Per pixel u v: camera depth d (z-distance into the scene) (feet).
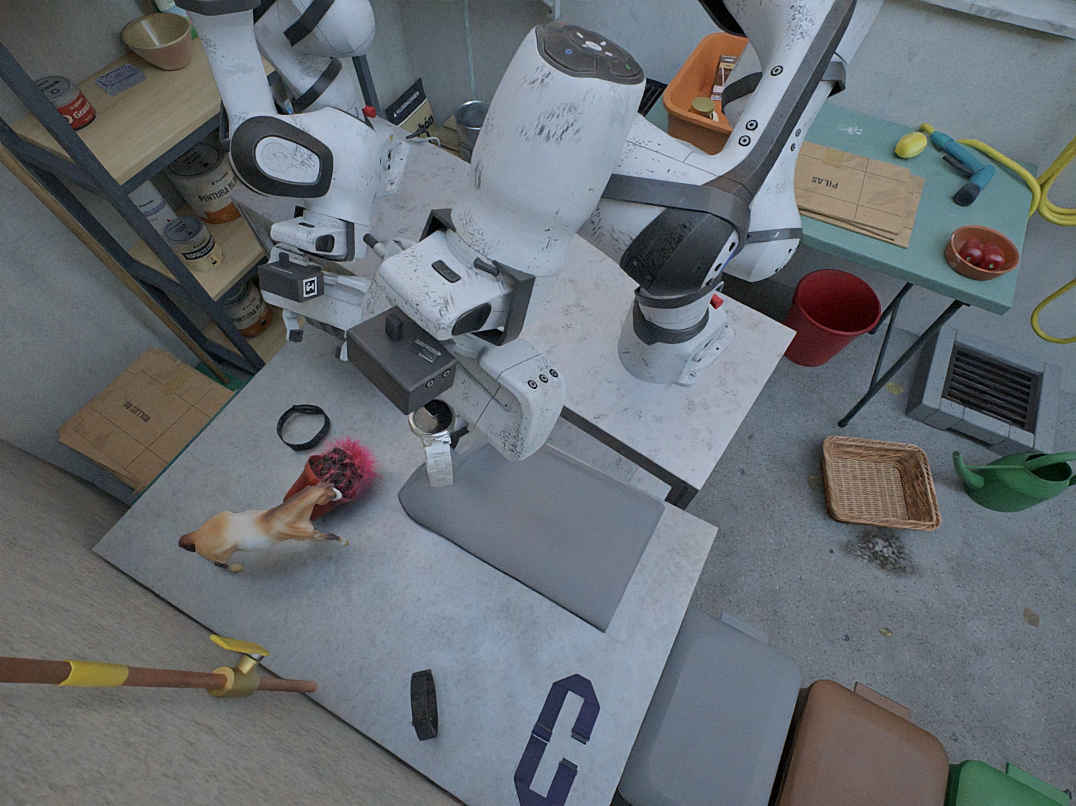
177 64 4.295
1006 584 5.452
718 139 4.535
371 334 1.246
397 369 1.209
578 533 2.567
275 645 2.342
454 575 2.486
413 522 2.599
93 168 3.628
